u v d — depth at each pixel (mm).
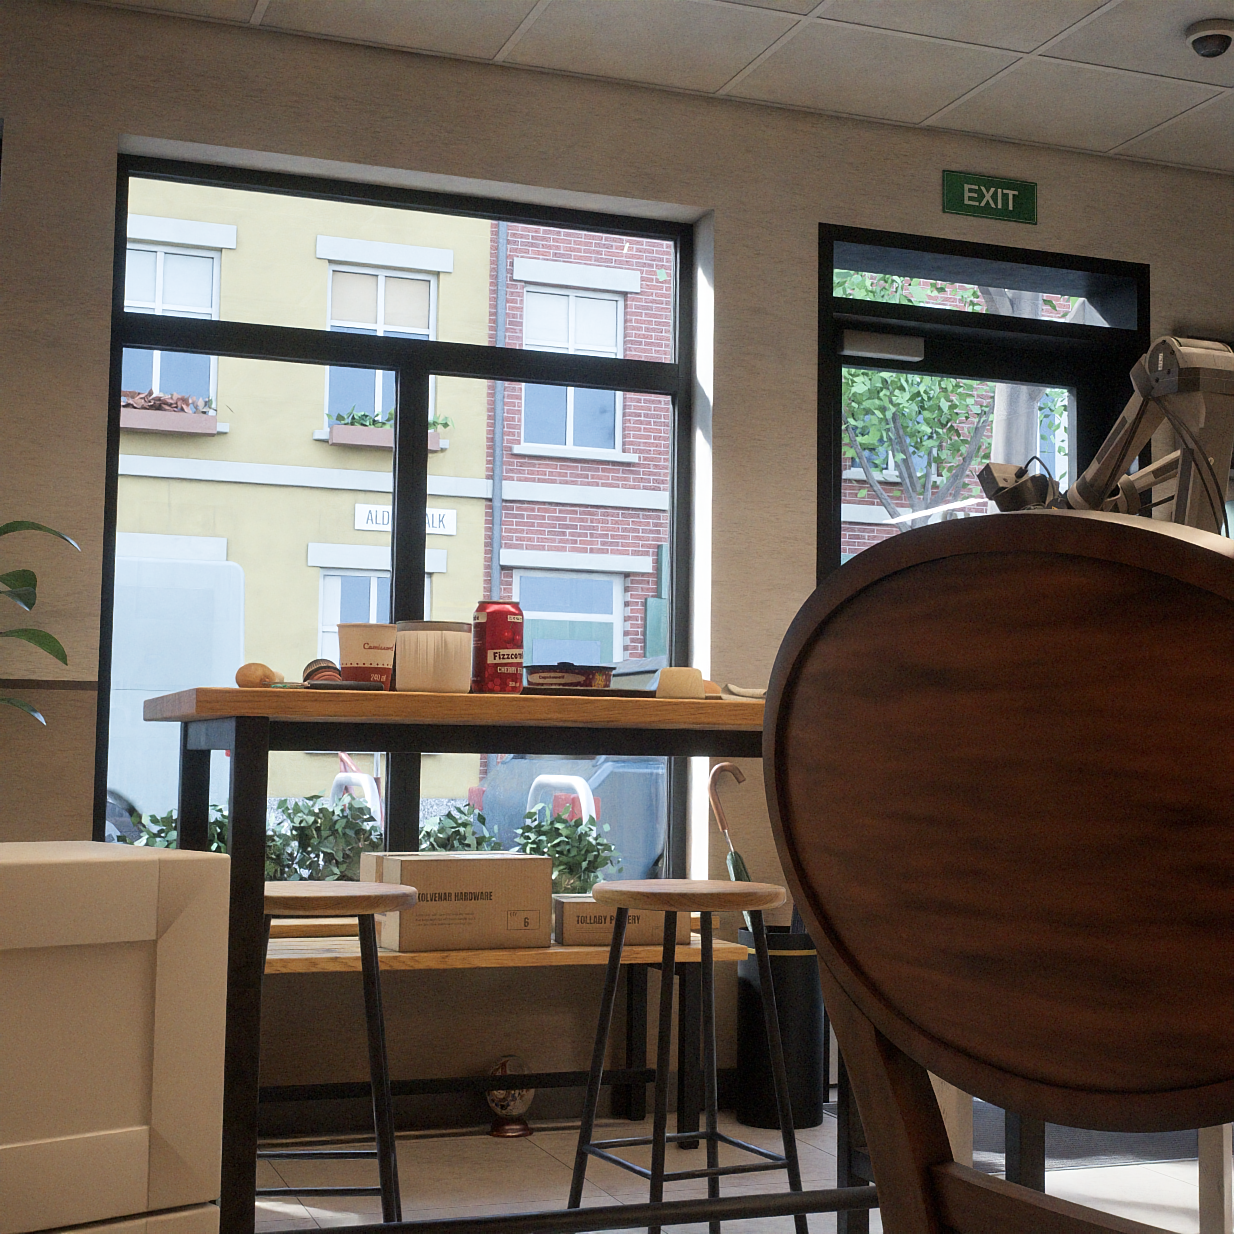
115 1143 1922
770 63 4529
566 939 4116
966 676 728
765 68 4562
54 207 4157
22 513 4086
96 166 4196
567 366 4720
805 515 4767
